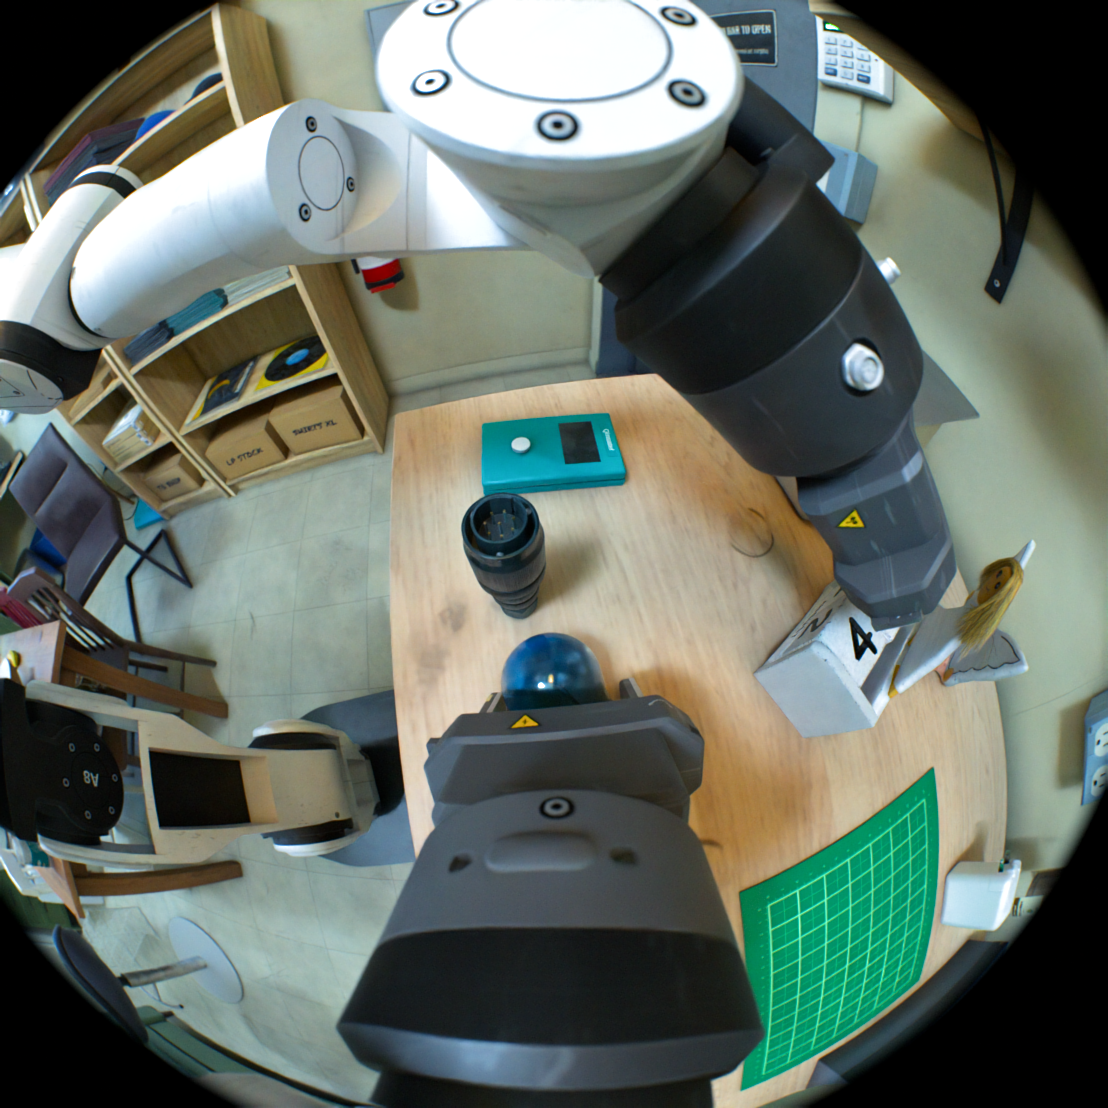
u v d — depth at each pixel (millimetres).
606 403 377
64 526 851
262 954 580
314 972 578
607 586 282
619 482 320
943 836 124
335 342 1102
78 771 129
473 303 1401
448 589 291
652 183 52
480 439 364
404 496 338
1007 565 81
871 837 153
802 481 116
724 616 262
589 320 1551
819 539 284
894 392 65
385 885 784
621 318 99
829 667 162
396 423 387
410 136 85
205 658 1154
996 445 174
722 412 100
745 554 284
